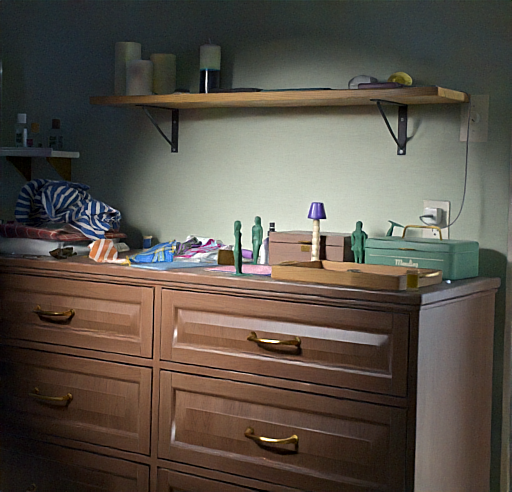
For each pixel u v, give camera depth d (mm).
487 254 2401
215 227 2833
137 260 2491
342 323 2070
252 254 2648
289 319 2141
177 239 2907
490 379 2356
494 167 2387
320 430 2106
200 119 2853
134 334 2383
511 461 2364
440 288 2074
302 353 2129
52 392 2522
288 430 2148
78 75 3102
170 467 2325
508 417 2356
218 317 2248
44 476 2542
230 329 2224
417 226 2350
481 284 2242
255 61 2748
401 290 2015
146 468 2361
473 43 2410
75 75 3108
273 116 2720
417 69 2489
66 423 2498
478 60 2404
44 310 2532
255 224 2503
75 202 2730
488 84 2392
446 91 2278
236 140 2788
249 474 2203
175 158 2905
